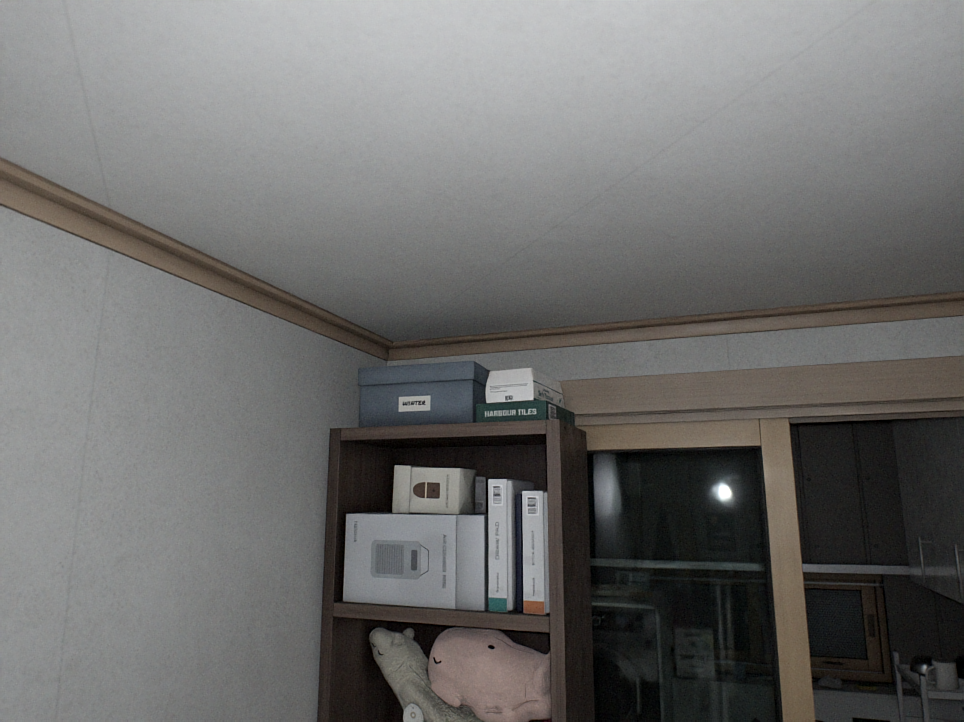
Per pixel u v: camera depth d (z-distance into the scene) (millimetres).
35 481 882
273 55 637
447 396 1507
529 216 1010
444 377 1514
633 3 569
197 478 1164
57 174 871
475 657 1411
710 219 1019
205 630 1153
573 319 1599
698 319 1556
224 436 1236
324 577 1477
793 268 1236
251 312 1336
